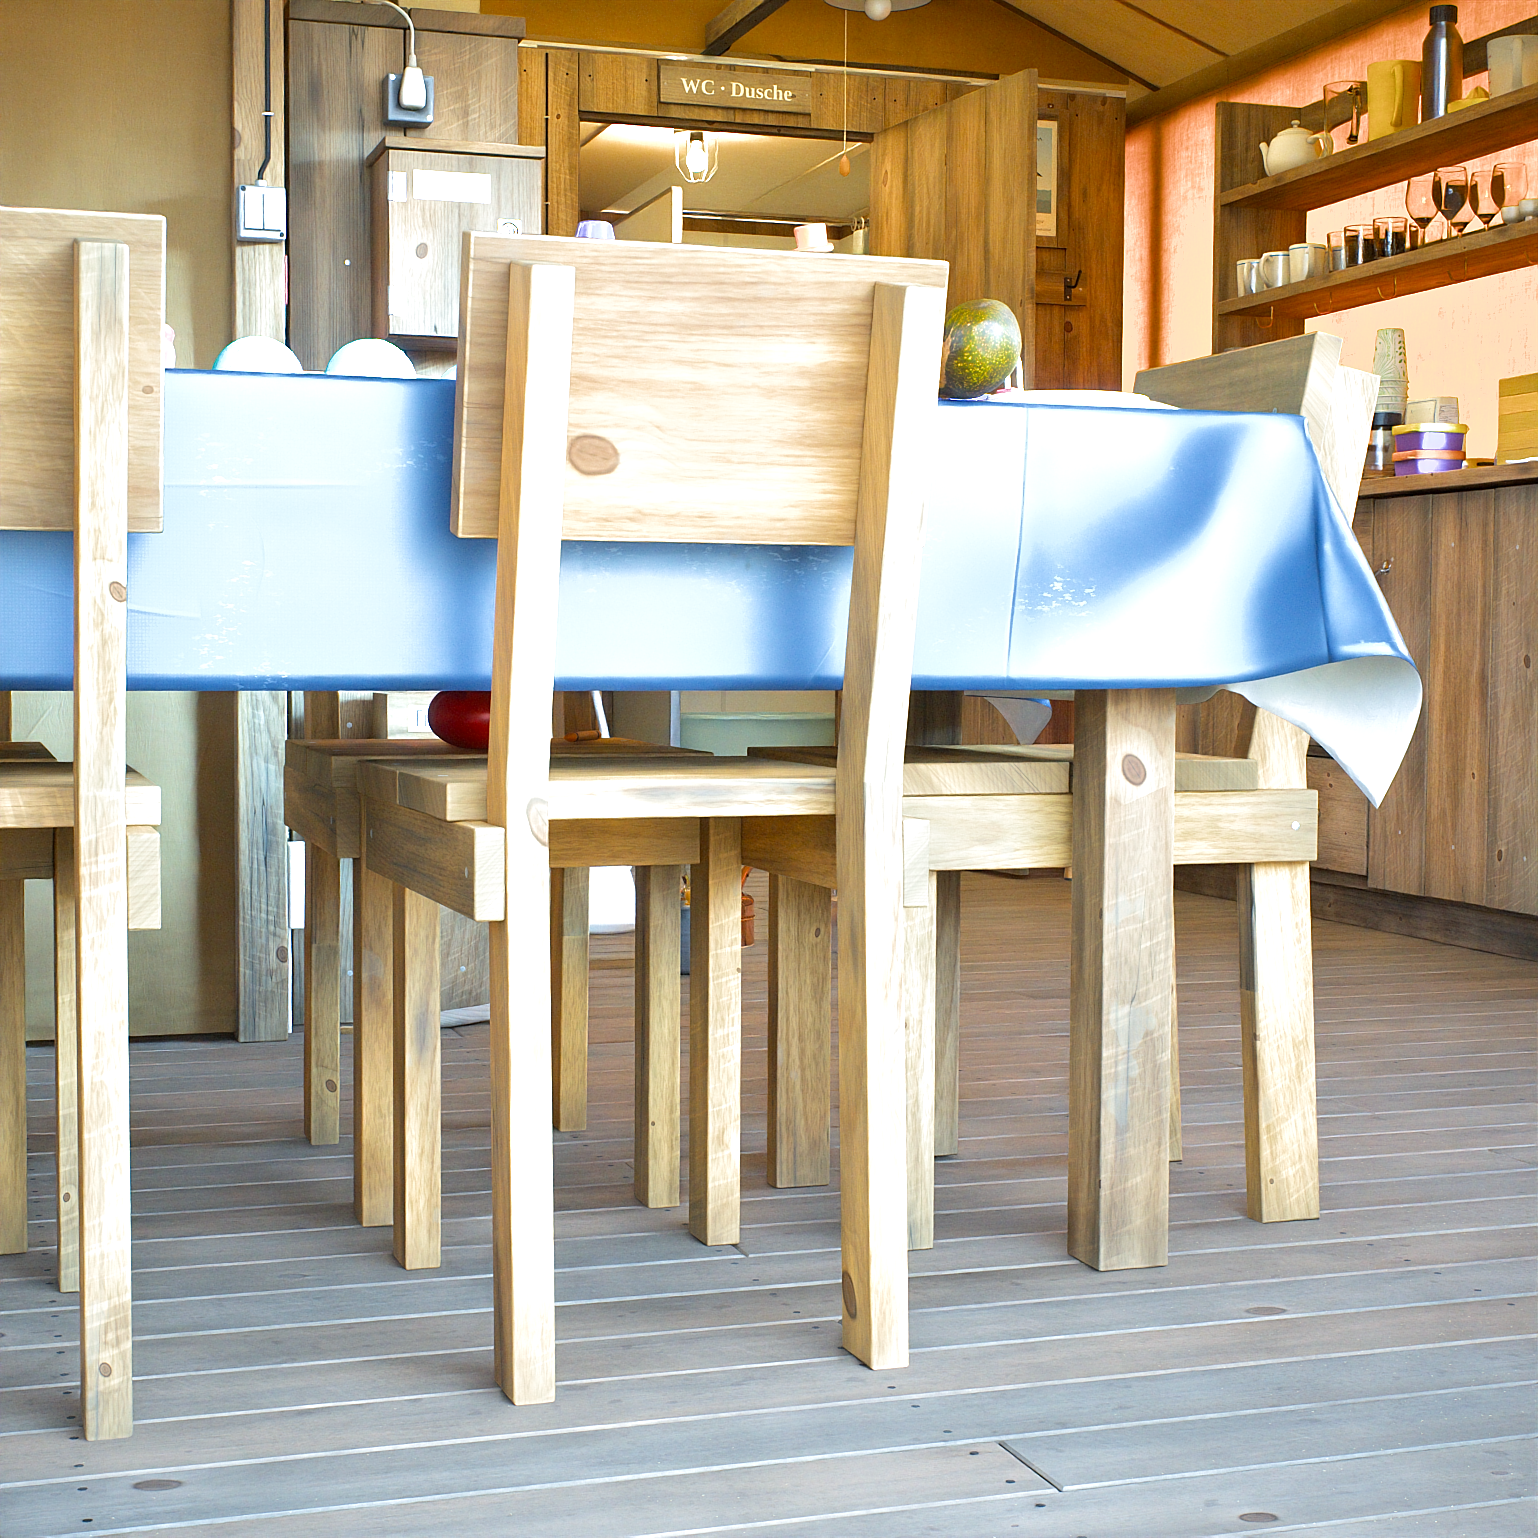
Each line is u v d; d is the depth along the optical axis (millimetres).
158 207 3414
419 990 2212
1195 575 2137
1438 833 4673
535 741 1828
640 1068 2494
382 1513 1604
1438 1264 2269
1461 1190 2580
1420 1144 2817
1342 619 2083
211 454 1861
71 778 1917
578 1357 1957
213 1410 1817
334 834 2365
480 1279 2194
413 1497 1634
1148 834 2224
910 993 2290
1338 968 4361
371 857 2223
